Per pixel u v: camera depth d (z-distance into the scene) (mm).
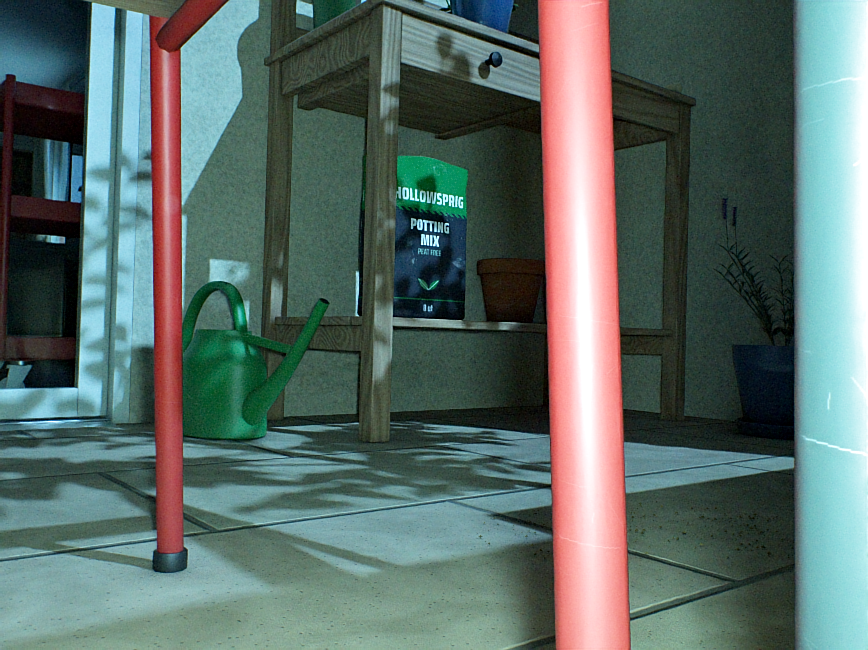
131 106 1725
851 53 140
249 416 1497
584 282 236
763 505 1025
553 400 241
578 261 237
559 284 239
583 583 231
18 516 857
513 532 846
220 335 1533
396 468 1234
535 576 691
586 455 233
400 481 1125
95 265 1717
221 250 1851
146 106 1745
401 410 2165
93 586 633
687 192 2130
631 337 2227
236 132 1873
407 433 1681
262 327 1885
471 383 2318
